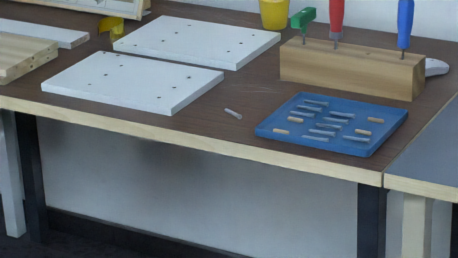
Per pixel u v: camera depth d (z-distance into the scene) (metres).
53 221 3.285
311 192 2.814
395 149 1.974
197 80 2.250
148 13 2.681
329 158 1.950
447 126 2.053
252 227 2.949
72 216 3.239
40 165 3.152
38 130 3.188
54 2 2.738
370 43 2.451
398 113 2.096
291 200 2.854
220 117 2.123
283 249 2.927
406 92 2.155
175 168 2.998
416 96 2.179
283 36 2.509
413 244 1.972
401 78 2.149
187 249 3.074
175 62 2.388
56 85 2.251
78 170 3.172
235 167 2.899
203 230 3.034
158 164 3.021
